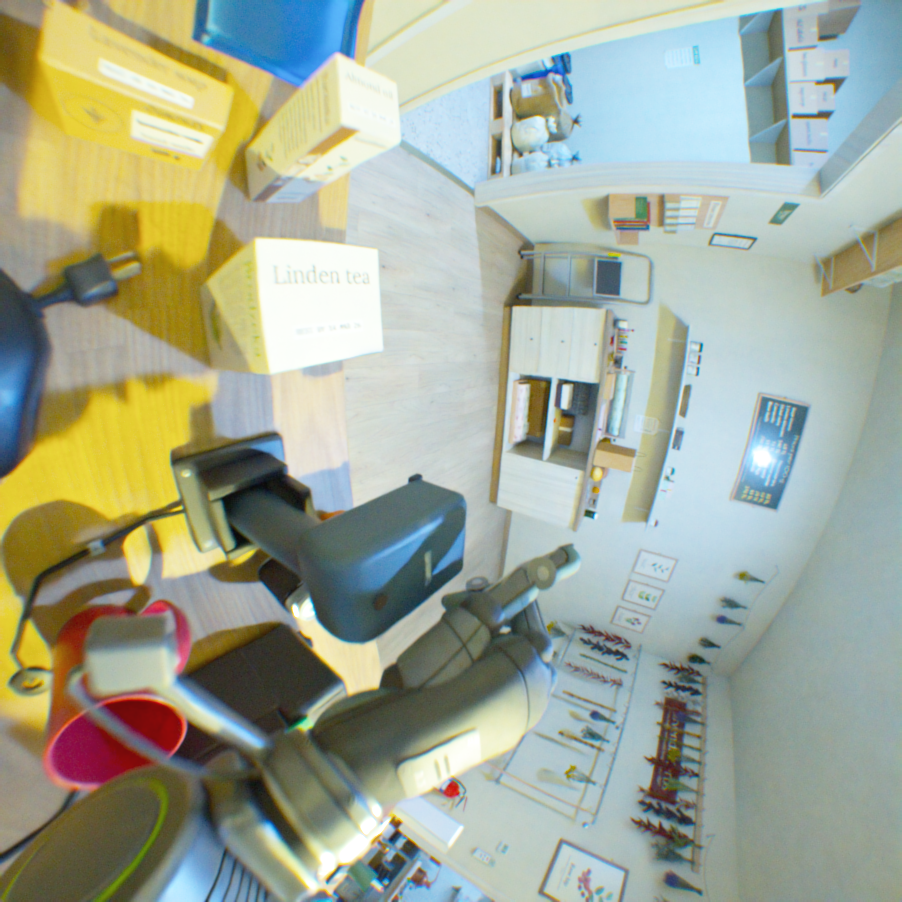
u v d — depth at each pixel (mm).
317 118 110
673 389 2229
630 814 1287
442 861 1093
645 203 1328
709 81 1171
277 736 86
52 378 97
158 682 53
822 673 1072
